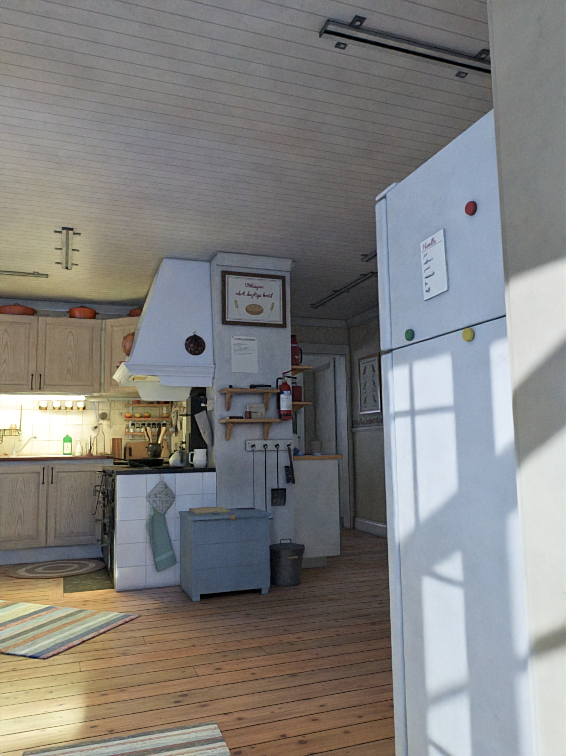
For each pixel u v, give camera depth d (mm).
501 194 975
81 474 5264
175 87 2431
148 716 2129
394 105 2587
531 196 900
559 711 827
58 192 3402
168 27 2083
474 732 1182
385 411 1540
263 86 2434
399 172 3225
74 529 5188
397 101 2557
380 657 2679
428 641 1336
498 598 1126
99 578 4410
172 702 2242
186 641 2946
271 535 4424
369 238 4249
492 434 1153
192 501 4250
